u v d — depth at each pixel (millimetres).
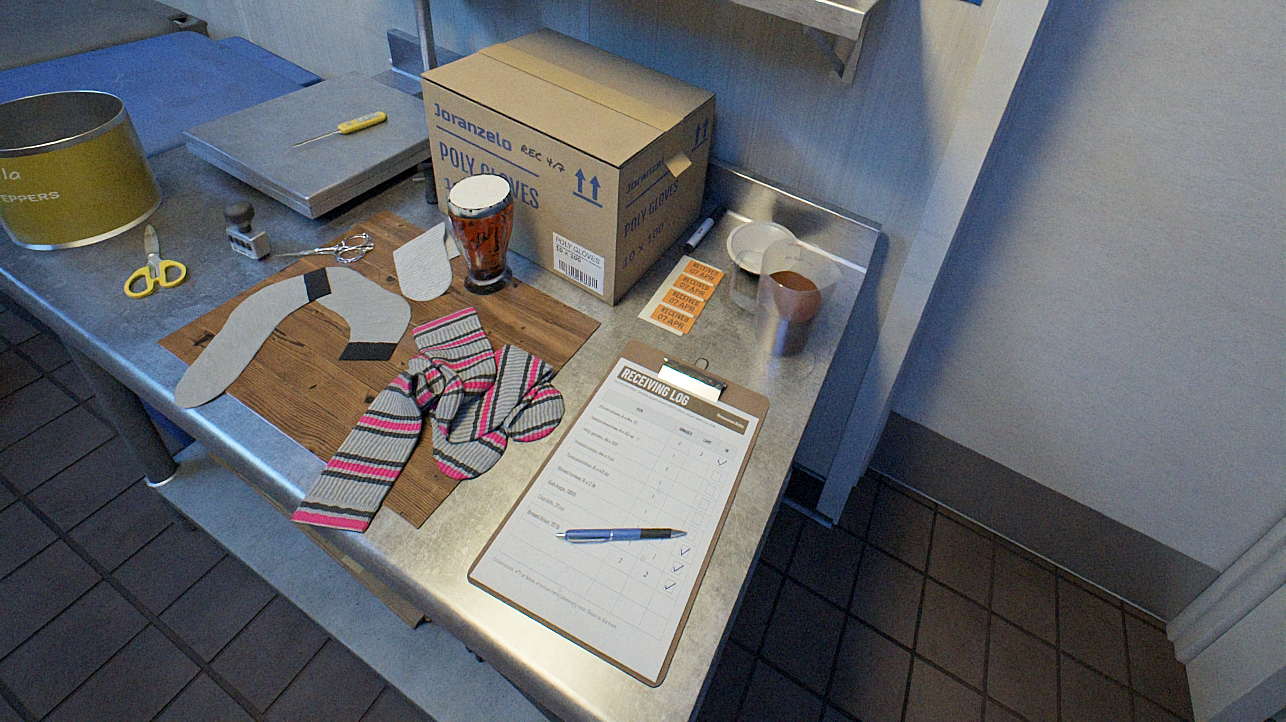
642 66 1039
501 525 635
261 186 956
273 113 1077
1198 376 1126
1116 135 1014
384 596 1038
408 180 1078
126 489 1298
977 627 1338
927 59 925
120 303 783
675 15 1082
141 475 1322
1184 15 906
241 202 851
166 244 873
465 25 1317
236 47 1381
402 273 892
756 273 993
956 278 1257
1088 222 1094
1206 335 1088
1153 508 1286
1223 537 1244
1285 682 1106
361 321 813
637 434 743
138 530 1238
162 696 1046
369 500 631
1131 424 1226
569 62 1006
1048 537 1442
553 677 542
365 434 686
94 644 1086
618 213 823
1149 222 1049
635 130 860
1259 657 1150
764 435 774
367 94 1178
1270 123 916
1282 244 977
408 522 625
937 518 1528
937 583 1404
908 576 1403
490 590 586
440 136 936
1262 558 1191
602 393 782
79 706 1020
